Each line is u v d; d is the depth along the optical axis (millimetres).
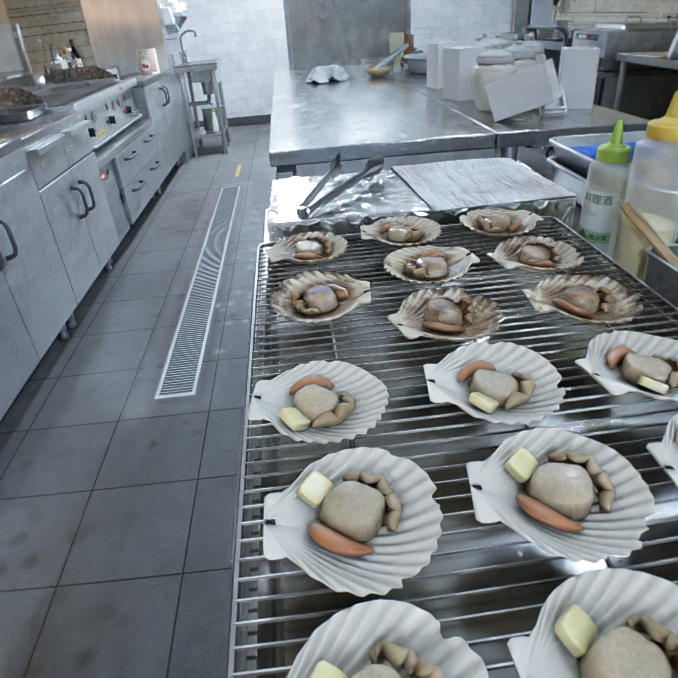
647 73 3319
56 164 2115
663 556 317
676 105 523
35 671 1044
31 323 1804
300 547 282
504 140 1386
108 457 1579
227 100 6167
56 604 1173
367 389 401
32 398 1860
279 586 318
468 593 266
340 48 3383
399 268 582
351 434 350
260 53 5944
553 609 241
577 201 857
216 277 2636
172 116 4360
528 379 381
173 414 1736
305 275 562
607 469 314
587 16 4492
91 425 1713
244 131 5982
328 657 232
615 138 609
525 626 288
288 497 307
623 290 494
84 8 4106
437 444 415
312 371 421
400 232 642
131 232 3298
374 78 2646
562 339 529
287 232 725
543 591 305
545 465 309
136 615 1143
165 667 1043
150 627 1117
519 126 1431
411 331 452
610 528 284
